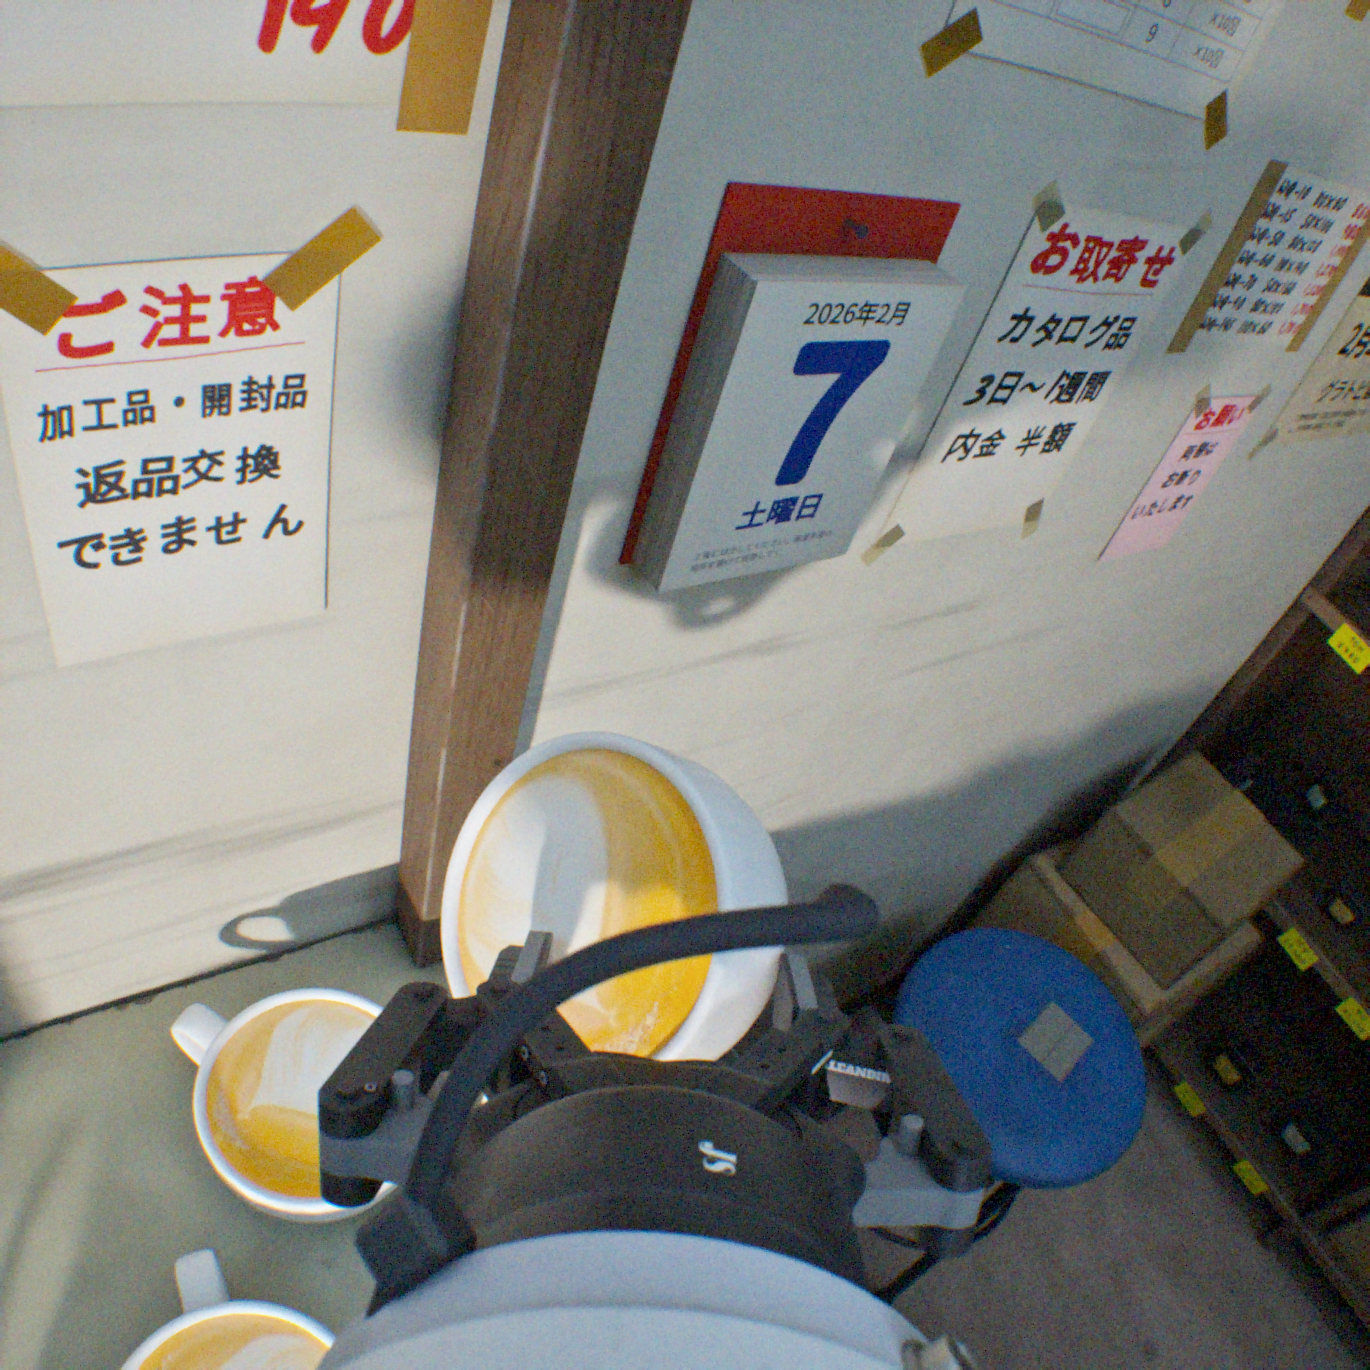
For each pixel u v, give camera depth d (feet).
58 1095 1.500
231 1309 1.200
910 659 2.313
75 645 1.096
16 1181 1.389
